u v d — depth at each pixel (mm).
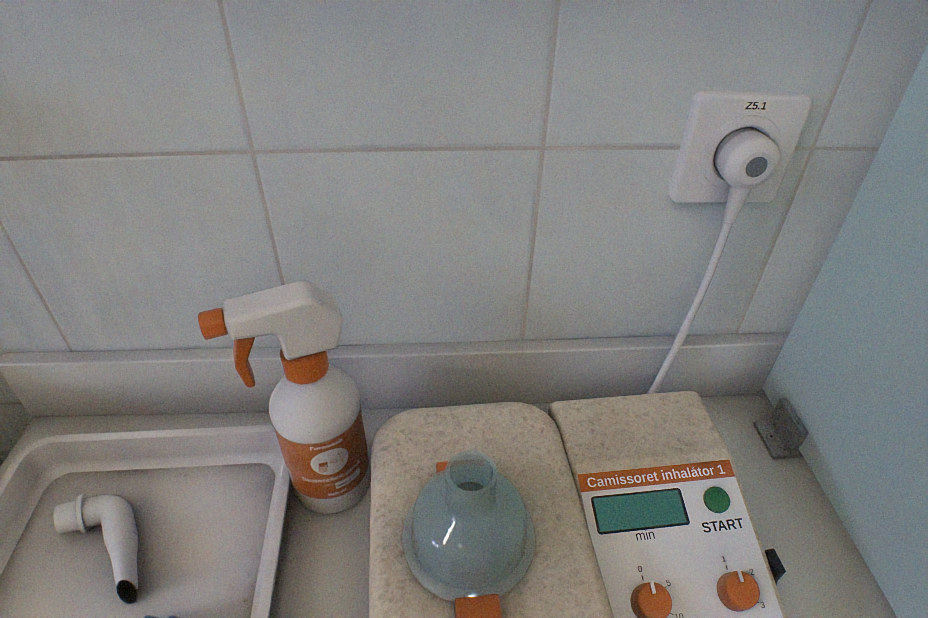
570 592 308
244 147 381
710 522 360
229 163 387
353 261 445
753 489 466
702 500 367
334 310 353
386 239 433
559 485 361
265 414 522
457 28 341
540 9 337
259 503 447
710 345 502
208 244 427
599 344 501
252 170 392
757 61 363
